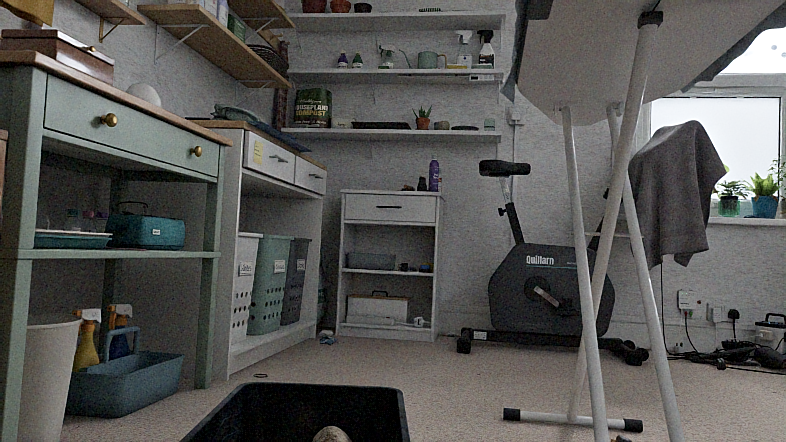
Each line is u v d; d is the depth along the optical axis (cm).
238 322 231.7
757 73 333.6
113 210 164.0
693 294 316.3
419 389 199.4
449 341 311.7
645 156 272.1
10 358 110.1
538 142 335.8
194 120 206.0
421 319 311.4
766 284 314.0
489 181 338.5
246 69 280.2
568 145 144.7
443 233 340.6
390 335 311.0
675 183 264.7
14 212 111.3
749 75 333.6
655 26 96.2
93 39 192.9
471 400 187.8
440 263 331.7
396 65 350.7
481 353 278.5
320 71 334.4
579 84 139.7
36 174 114.4
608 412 181.6
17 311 111.2
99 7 187.6
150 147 152.0
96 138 131.4
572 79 136.0
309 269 302.8
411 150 346.3
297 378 207.6
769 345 294.8
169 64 237.8
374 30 341.9
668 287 321.0
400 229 341.5
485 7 344.9
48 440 128.1
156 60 227.9
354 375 216.8
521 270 291.7
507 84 143.9
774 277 313.7
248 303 227.4
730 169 336.2
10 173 112.0
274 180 236.7
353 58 354.9
